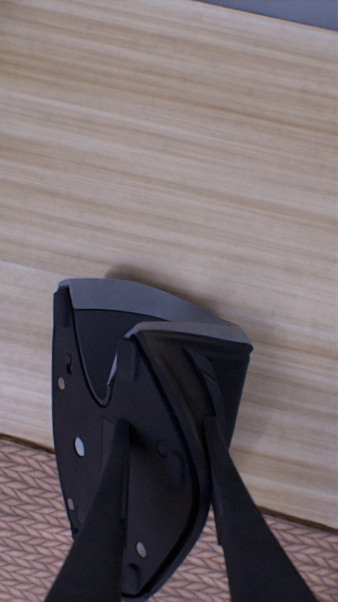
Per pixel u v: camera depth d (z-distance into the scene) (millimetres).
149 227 207
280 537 206
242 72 203
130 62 204
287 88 202
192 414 149
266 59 202
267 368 208
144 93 204
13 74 206
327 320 206
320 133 203
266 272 206
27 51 205
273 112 203
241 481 129
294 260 205
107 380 173
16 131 207
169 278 207
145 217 206
